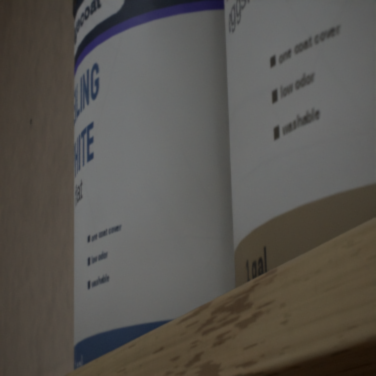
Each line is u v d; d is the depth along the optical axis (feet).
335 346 0.582
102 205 1.510
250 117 0.984
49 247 4.365
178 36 1.486
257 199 0.957
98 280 1.490
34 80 4.868
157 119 1.468
